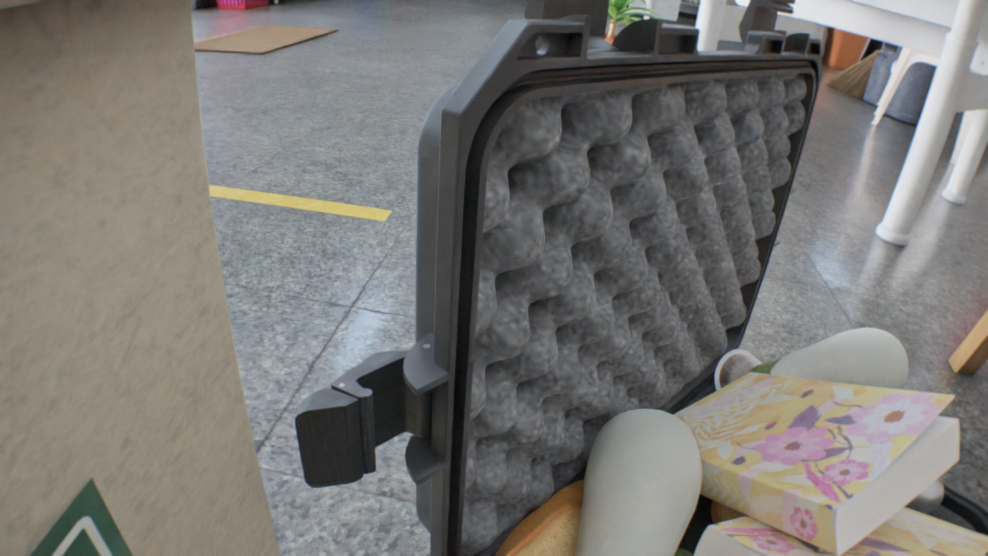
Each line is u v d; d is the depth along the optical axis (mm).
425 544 521
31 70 89
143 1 115
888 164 1988
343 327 801
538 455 360
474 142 207
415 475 262
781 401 418
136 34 115
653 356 431
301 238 1013
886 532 328
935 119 1131
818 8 1618
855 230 1332
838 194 1565
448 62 2616
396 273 940
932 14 1165
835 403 379
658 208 322
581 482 397
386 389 260
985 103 1399
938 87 1108
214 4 4242
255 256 944
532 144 227
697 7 8028
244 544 211
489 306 247
